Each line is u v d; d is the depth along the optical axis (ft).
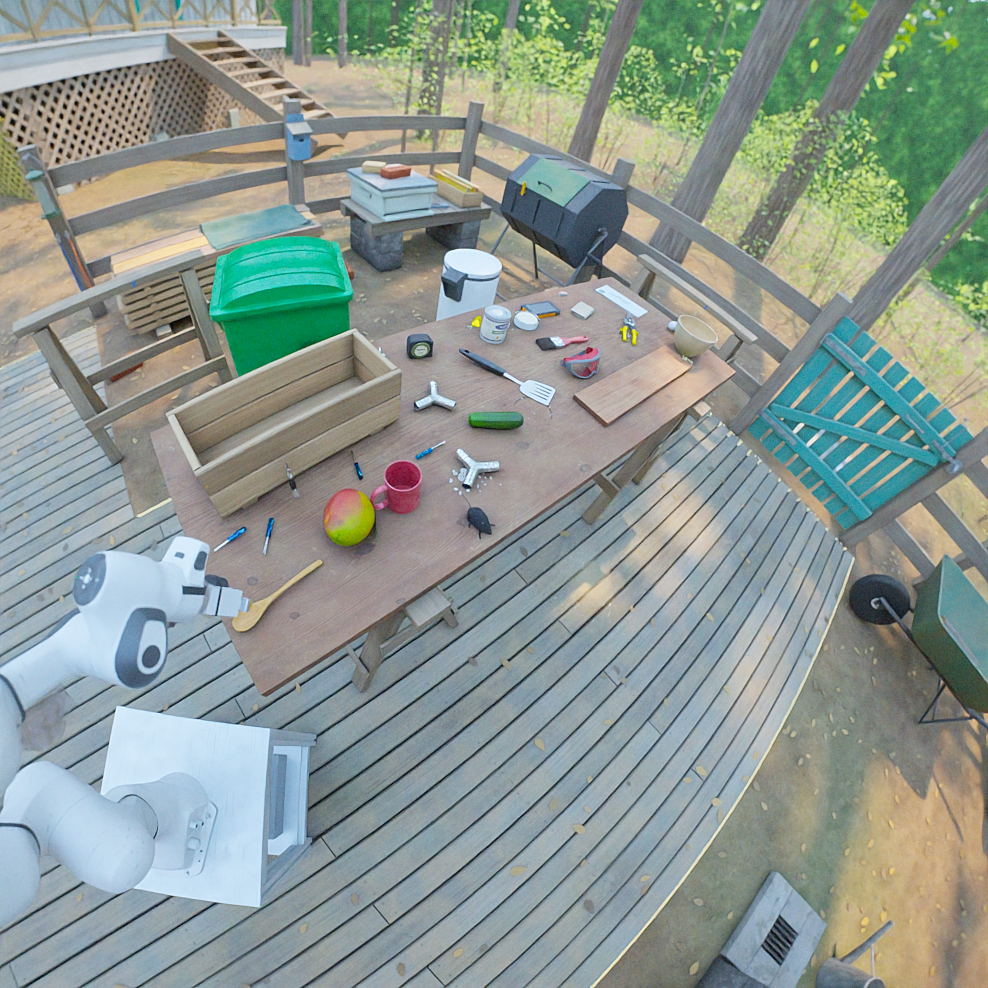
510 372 4.227
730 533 7.002
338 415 2.911
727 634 5.850
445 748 4.351
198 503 2.767
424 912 3.275
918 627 5.078
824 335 6.222
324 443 3.011
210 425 2.788
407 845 3.664
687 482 7.477
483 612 5.388
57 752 3.141
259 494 2.833
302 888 3.168
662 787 4.445
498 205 10.923
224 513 2.676
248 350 4.596
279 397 3.142
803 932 3.311
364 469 3.237
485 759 4.358
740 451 8.382
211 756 2.354
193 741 2.373
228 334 4.295
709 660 5.556
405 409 3.667
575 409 4.108
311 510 2.948
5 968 1.793
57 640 1.263
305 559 2.735
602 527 6.517
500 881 3.592
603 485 6.011
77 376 4.816
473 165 10.737
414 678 4.742
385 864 3.502
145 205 6.362
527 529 6.224
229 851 2.033
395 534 2.985
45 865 2.471
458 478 3.366
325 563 2.752
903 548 6.683
